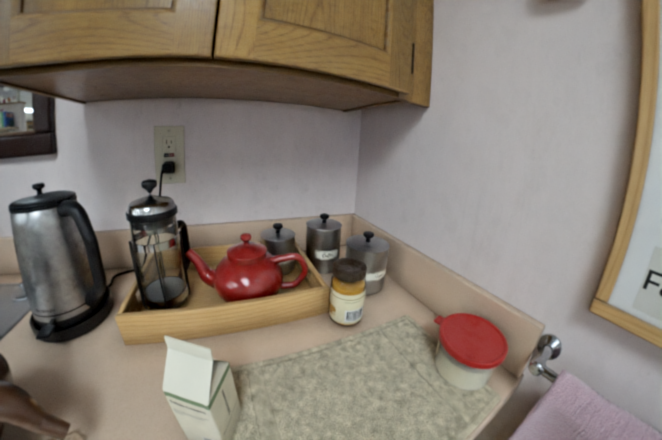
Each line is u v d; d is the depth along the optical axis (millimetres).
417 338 391
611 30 157
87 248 257
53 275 227
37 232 207
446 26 403
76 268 268
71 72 186
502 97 326
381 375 315
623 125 169
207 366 177
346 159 747
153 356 281
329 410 256
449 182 449
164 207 335
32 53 136
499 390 272
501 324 325
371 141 693
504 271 343
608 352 180
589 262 218
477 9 332
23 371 157
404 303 502
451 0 378
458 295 411
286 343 369
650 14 107
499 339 297
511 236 332
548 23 229
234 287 387
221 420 182
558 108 245
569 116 233
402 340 387
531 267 299
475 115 379
